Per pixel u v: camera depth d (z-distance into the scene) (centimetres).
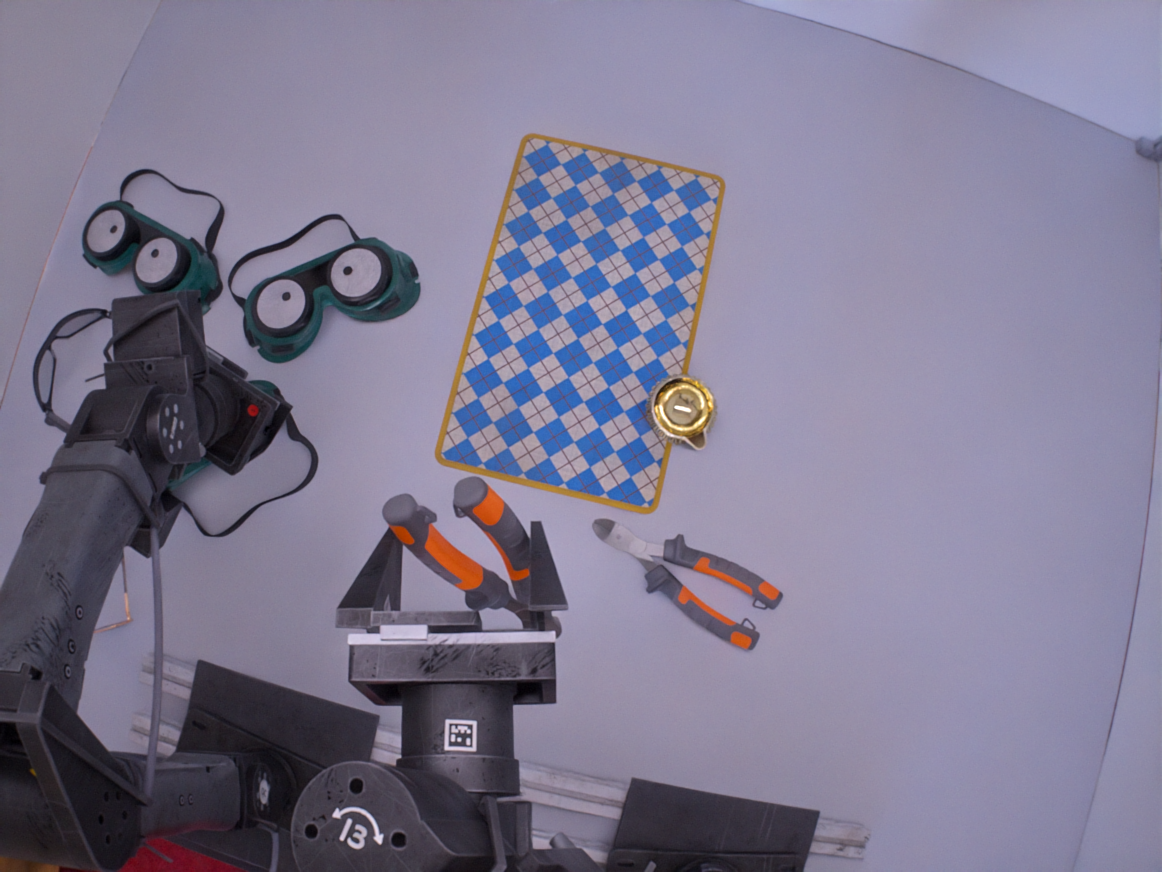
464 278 84.6
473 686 39.1
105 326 83.8
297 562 80.3
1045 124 88.5
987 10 77.4
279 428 75.2
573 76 88.3
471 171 86.5
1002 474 81.9
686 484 81.6
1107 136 88.5
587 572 80.3
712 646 79.3
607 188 85.8
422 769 37.1
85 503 43.7
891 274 85.1
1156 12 67.2
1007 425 82.7
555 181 85.9
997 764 77.3
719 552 80.7
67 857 34.9
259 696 74.7
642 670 78.9
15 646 35.6
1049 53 80.1
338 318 84.0
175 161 86.8
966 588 80.1
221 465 68.3
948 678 78.7
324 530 80.7
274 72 88.5
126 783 39.2
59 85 77.1
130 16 85.4
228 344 83.5
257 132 87.2
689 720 78.2
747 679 78.8
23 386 82.8
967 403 83.0
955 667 78.9
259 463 81.7
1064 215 86.6
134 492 47.2
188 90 88.2
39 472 81.4
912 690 78.6
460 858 29.1
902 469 82.0
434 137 87.1
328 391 82.8
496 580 53.2
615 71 88.4
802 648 79.3
